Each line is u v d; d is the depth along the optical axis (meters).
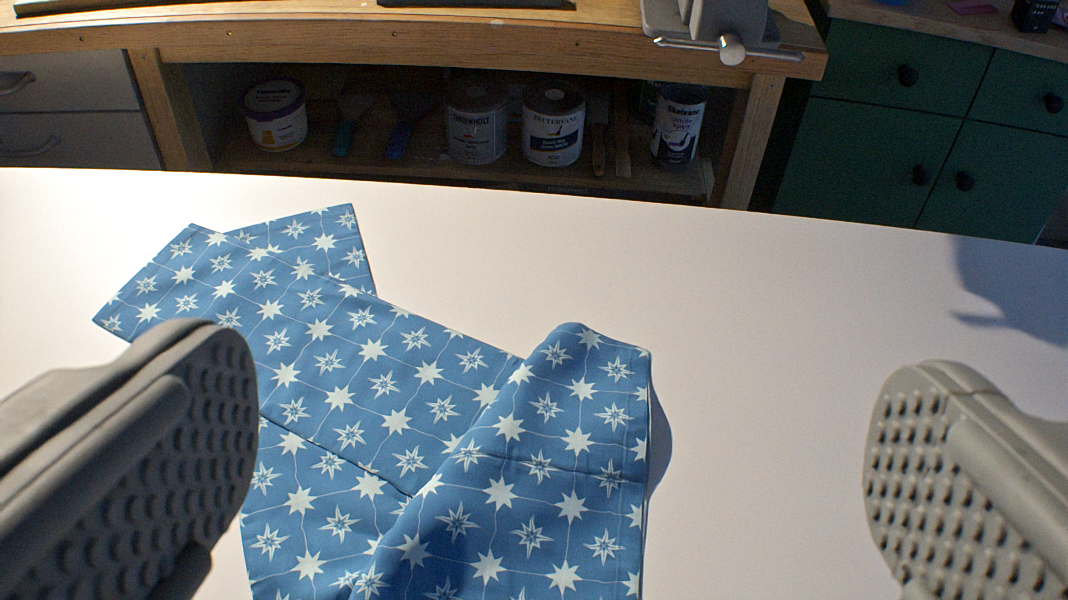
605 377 0.715
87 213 0.840
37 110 1.051
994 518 0.071
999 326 0.786
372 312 0.755
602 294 0.789
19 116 1.059
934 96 1.146
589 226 0.855
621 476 0.643
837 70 1.130
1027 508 0.063
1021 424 0.075
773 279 0.815
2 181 0.877
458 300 0.775
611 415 0.675
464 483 0.611
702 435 0.683
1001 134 1.186
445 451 0.658
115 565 0.068
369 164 1.290
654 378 0.722
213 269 0.783
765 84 0.983
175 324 0.093
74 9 0.915
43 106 1.045
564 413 0.675
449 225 0.846
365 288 0.777
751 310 0.784
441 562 0.576
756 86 0.987
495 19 0.890
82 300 0.751
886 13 1.033
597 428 0.665
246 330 0.731
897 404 0.098
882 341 0.764
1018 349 0.764
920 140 1.215
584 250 0.830
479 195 0.881
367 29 0.892
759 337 0.761
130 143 1.103
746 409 0.703
